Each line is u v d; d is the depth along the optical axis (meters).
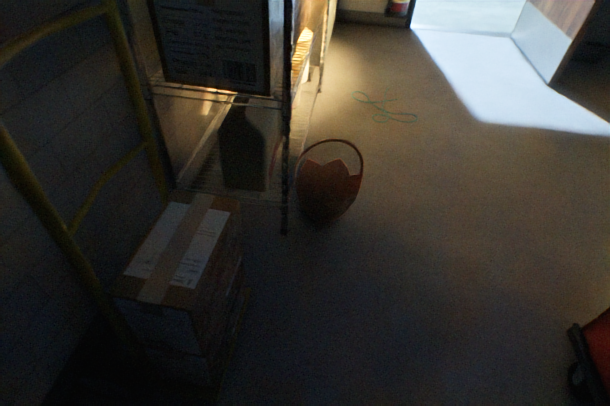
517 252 1.355
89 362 0.815
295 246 1.332
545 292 1.232
